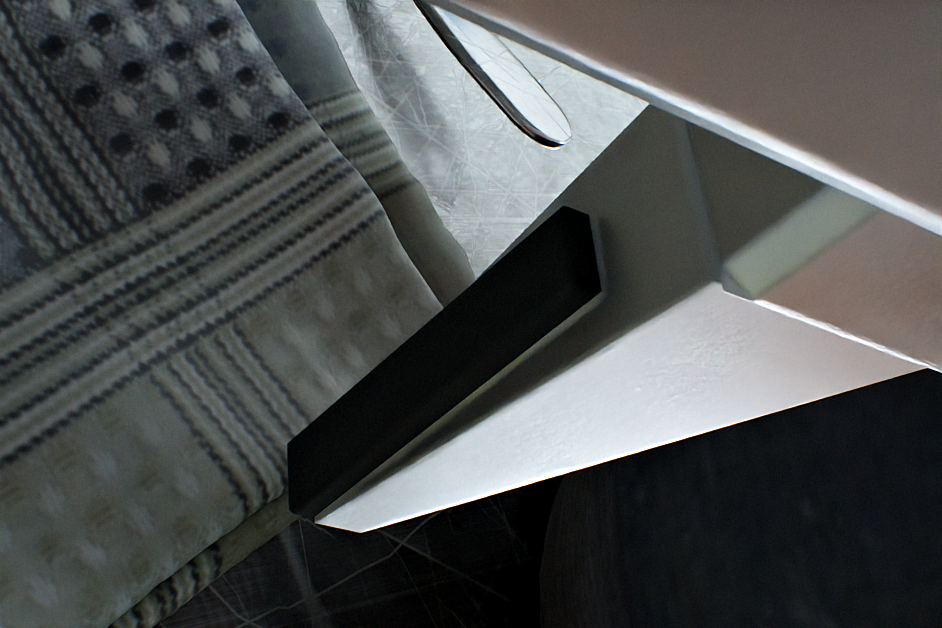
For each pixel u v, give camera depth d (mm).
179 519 222
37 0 243
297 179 265
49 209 233
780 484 224
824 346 76
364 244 269
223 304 246
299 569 257
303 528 261
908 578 210
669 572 235
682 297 71
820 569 217
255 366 246
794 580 219
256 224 257
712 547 229
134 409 222
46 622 202
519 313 78
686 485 236
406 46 339
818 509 219
